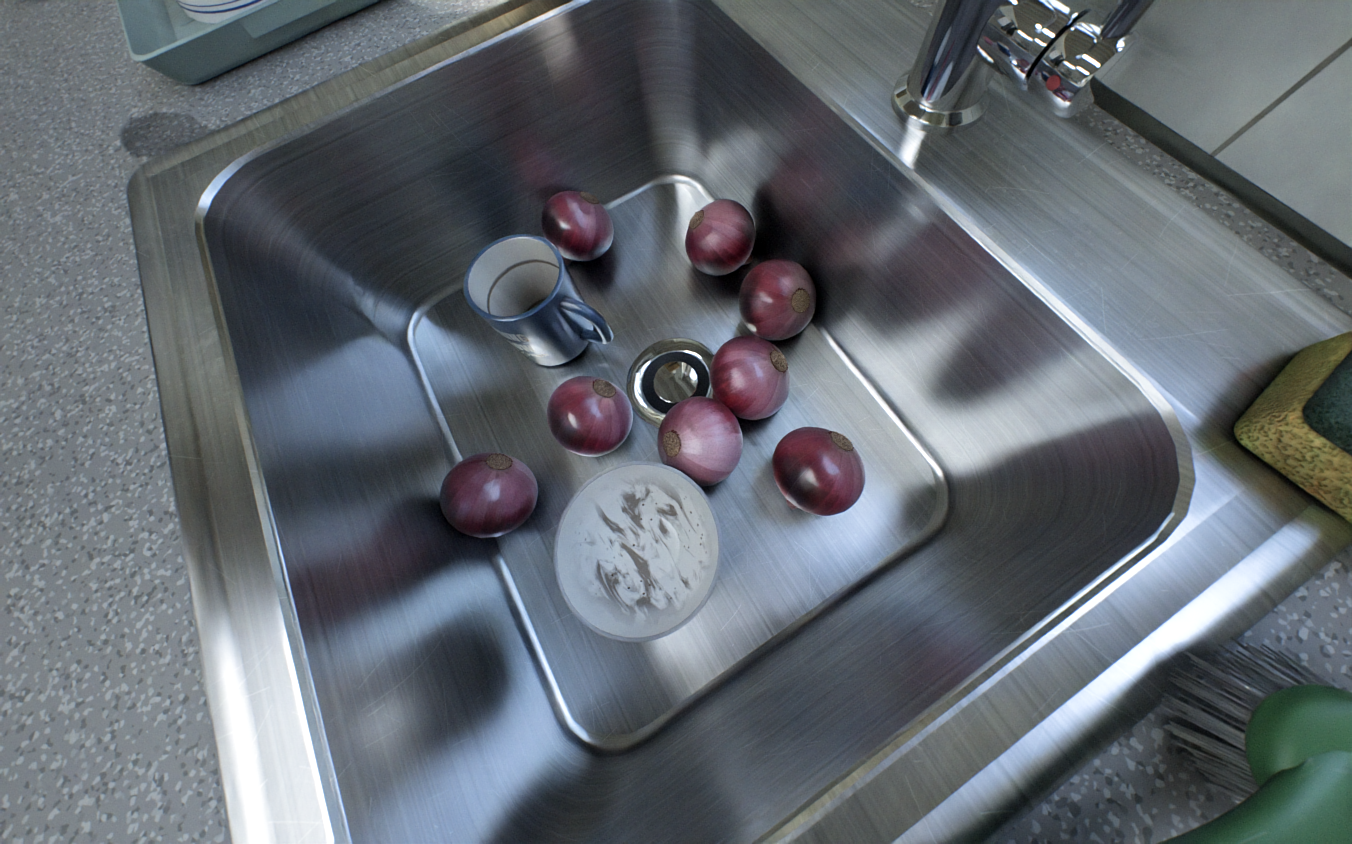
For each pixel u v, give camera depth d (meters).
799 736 0.196
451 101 0.329
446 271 0.435
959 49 0.218
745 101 0.339
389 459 0.309
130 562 0.205
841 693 0.208
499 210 0.415
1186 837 0.122
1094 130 0.248
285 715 0.176
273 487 0.217
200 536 0.202
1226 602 0.163
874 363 0.365
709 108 0.388
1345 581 0.166
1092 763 0.154
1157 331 0.203
